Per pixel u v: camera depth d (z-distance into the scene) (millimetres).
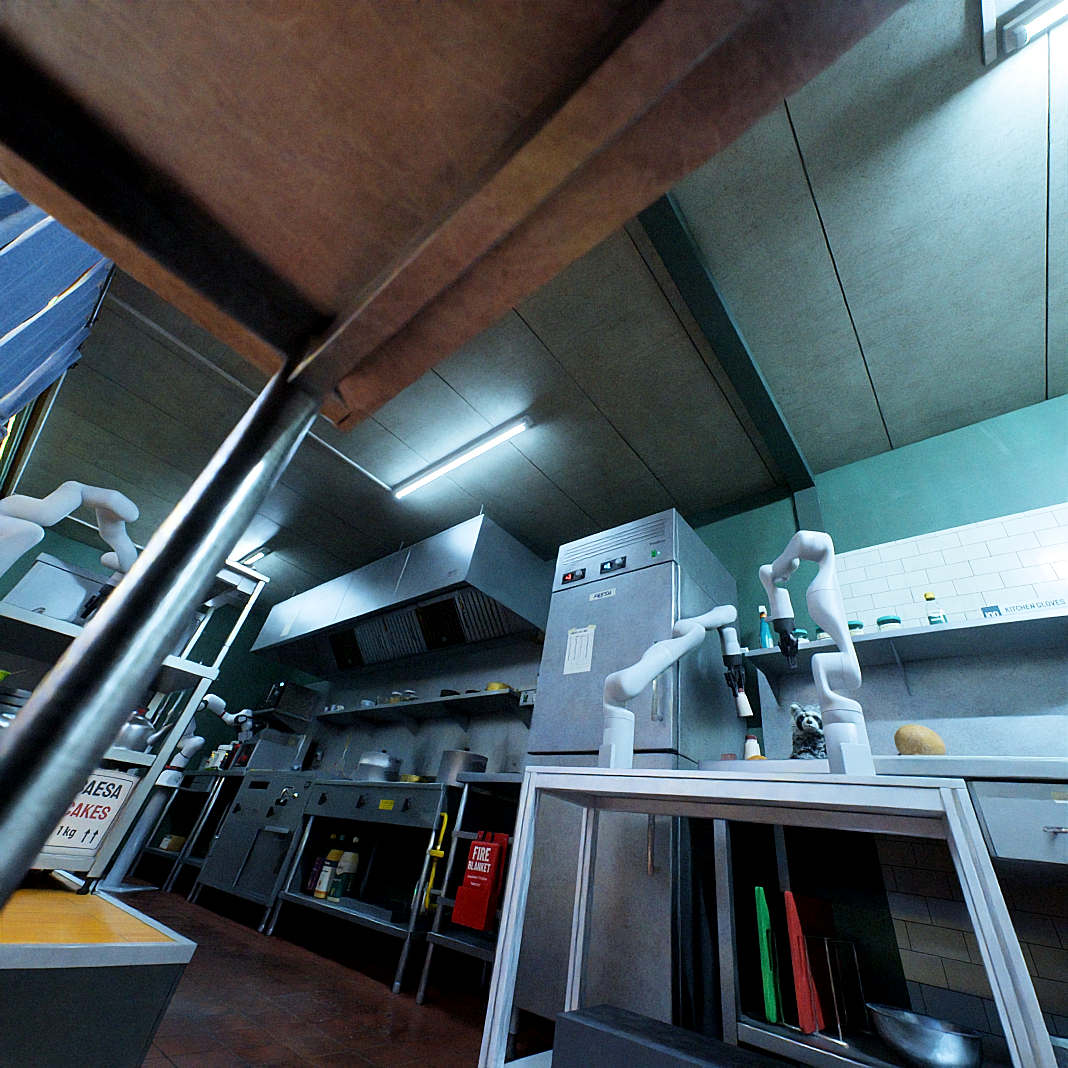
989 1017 1454
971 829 840
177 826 4794
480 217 247
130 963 1064
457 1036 1694
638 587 2164
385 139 291
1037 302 1887
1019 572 1945
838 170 1630
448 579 3028
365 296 312
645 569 2193
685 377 2358
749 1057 1011
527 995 1561
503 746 3184
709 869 1661
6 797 206
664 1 180
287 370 362
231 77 278
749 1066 957
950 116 1498
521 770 2989
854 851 1818
